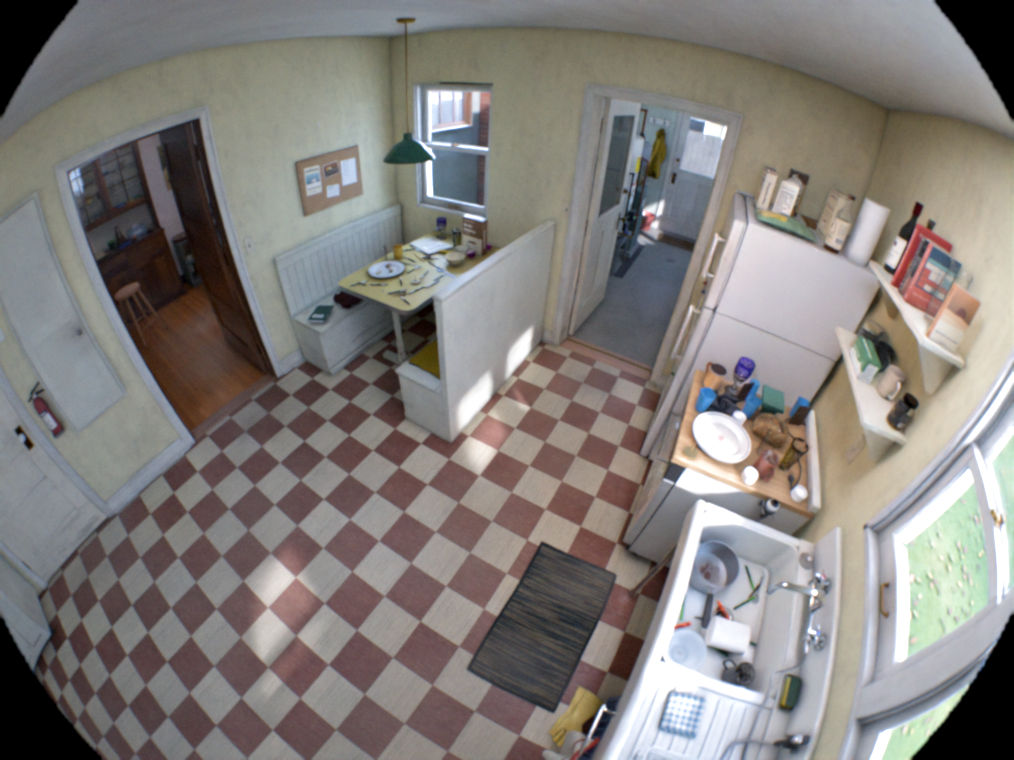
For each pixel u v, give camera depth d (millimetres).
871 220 1131
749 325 1657
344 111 2459
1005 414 453
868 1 325
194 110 1522
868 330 1098
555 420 2755
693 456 1386
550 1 1239
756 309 1595
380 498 2200
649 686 823
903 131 1070
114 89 1042
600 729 1218
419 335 3426
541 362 3230
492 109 2466
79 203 2327
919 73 501
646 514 1685
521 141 2516
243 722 1127
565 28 1899
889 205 1242
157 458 2065
